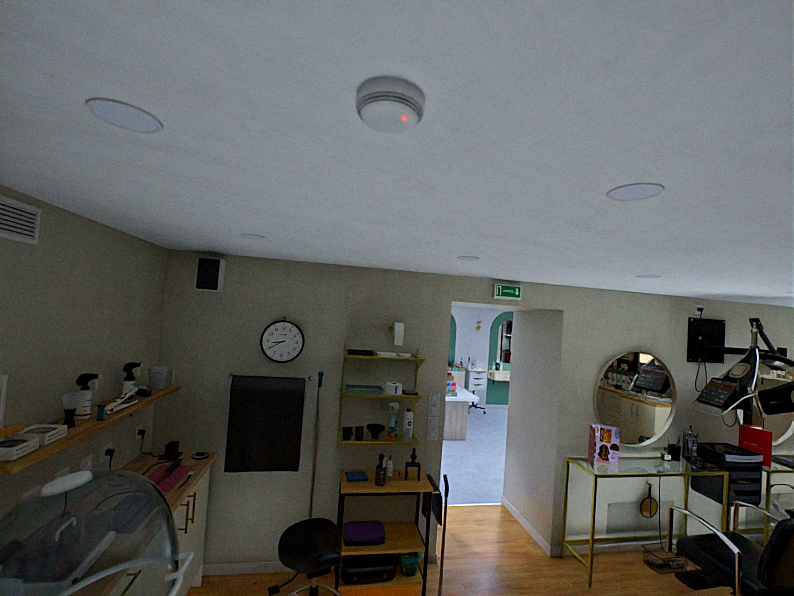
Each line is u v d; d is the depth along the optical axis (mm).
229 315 2485
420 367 2718
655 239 1322
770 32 398
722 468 2838
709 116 562
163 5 421
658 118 578
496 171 829
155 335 2335
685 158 702
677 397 3125
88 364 1698
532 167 794
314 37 458
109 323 1838
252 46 481
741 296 2859
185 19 441
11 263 1248
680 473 2696
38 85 600
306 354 2571
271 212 1319
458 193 991
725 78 476
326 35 453
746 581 1961
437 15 412
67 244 1507
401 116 560
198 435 2429
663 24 400
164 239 2054
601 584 2575
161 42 483
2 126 759
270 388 2412
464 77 515
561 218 1151
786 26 388
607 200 962
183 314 2432
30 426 1380
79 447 1673
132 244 1993
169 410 2401
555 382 2980
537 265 2075
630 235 1293
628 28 410
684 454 2953
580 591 2494
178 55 507
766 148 641
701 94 512
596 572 2702
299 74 533
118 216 1546
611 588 2540
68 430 1412
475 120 624
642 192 883
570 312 2957
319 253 2183
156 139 779
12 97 641
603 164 755
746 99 514
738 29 398
